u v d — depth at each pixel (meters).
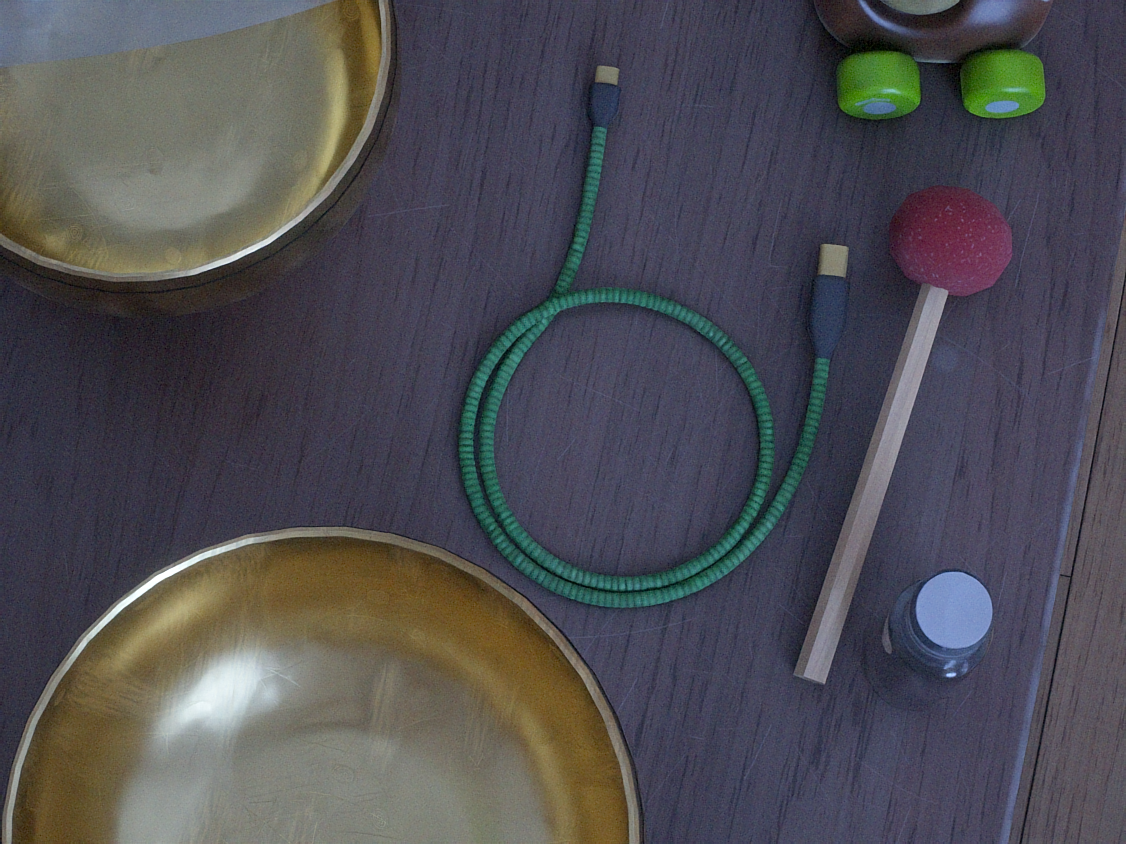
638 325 1.040
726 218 1.050
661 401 1.034
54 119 1.027
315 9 1.027
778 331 1.040
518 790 0.967
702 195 1.052
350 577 0.955
